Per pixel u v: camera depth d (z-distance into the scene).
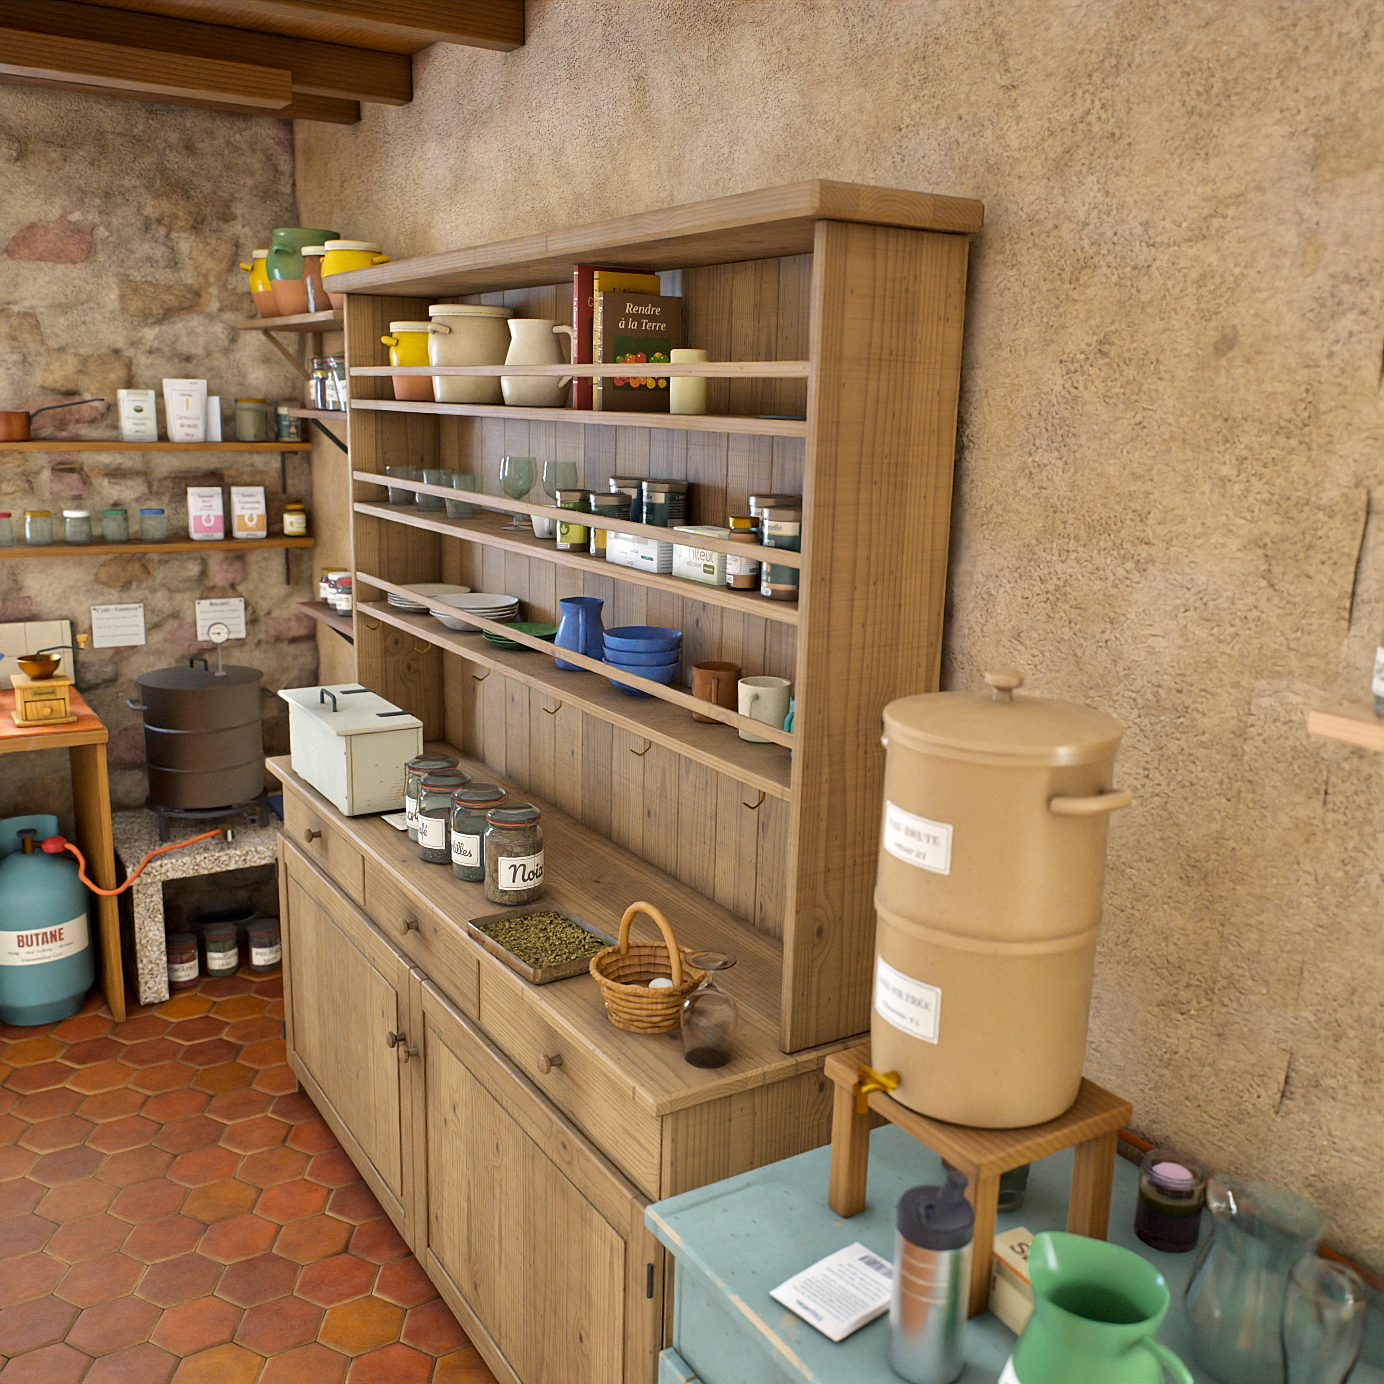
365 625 3.333
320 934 3.094
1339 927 1.431
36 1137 3.256
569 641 2.531
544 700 2.965
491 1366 2.396
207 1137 3.277
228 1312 2.661
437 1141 2.536
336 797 2.892
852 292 1.673
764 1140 1.883
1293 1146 1.494
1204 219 1.496
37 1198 3.016
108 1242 2.867
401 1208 2.769
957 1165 1.344
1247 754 1.507
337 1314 2.663
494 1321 2.369
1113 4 1.570
